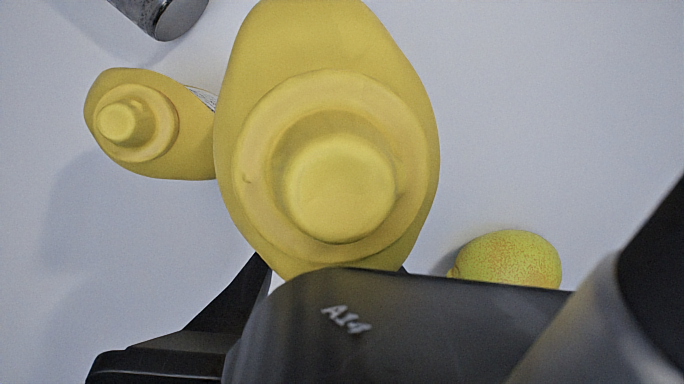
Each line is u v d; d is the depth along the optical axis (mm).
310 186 71
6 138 389
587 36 412
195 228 408
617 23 412
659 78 421
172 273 411
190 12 357
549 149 421
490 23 405
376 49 110
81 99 389
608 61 416
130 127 209
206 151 260
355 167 71
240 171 89
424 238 423
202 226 408
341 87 88
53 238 401
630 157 427
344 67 102
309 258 93
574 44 412
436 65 406
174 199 404
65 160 394
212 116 260
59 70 385
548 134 420
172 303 414
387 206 72
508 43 408
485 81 410
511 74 411
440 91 409
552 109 417
